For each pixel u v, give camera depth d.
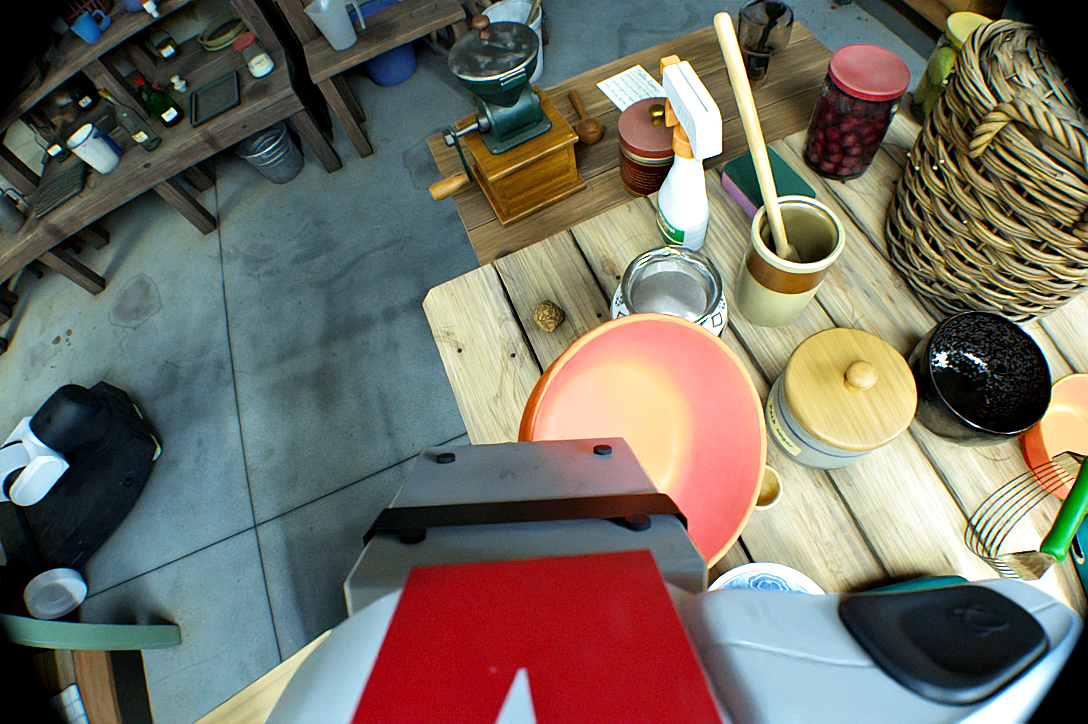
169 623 1.383
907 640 0.064
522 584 0.065
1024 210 0.355
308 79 2.257
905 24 1.862
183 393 1.697
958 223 0.417
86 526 1.397
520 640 0.054
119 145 1.710
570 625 0.056
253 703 0.538
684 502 0.273
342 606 1.333
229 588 1.399
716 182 0.624
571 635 0.054
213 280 1.882
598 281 0.603
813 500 0.465
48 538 1.370
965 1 1.511
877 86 0.485
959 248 0.430
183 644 1.352
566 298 0.593
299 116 1.751
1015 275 0.399
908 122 0.617
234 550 1.443
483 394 0.562
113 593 1.446
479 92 0.592
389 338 1.643
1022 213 0.355
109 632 1.138
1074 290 0.393
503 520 0.120
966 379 0.467
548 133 0.680
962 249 0.426
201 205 1.933
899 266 0.524
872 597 0.072
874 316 0.524
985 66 0.360
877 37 1.850
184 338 1.794
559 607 0.059
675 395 0.279
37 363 1.900
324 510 1.449
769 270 0.456
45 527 1.387
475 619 0.058
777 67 0.799
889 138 0.612
